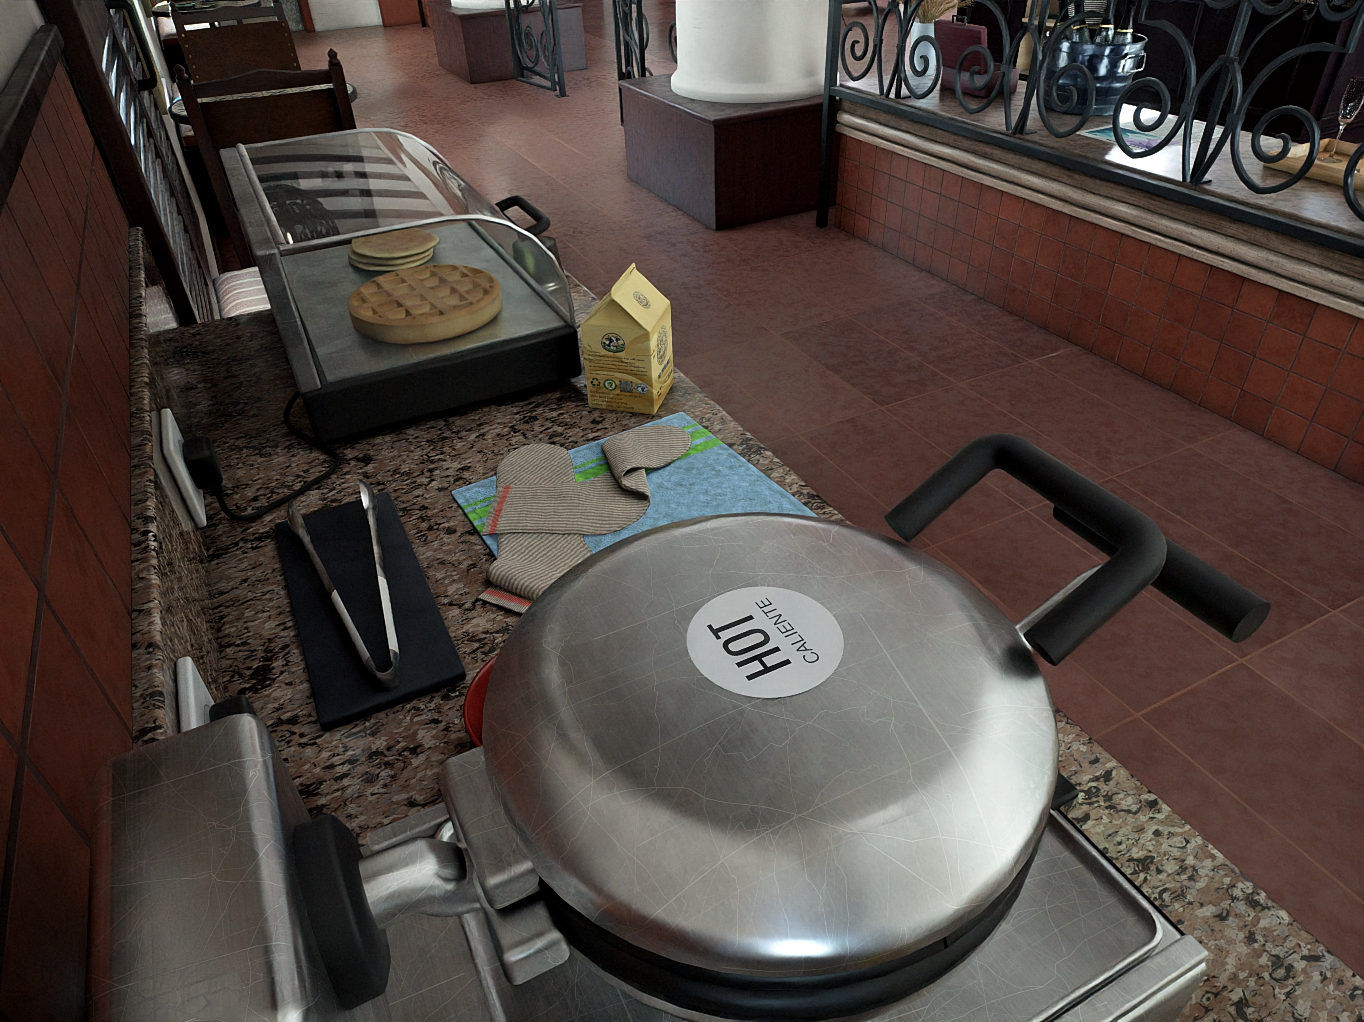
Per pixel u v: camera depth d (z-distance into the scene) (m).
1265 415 2.535
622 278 0.953
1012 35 6.021
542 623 0.363
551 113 6.133
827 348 3.110
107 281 0.861
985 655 0.335
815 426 2.694
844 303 3.411
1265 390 2.513
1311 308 2.336
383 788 0.611
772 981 0.273
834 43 3.640
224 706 0.550
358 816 0.594
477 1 6.934
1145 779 1.648
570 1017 0.405
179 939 0.251
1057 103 2.779
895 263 3.718
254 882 0.264
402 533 0.827
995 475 2.453
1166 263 2.669
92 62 1.134
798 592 0.360
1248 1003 0.479
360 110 6.420
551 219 4.328
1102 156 2.751
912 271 3.643
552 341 1.015
